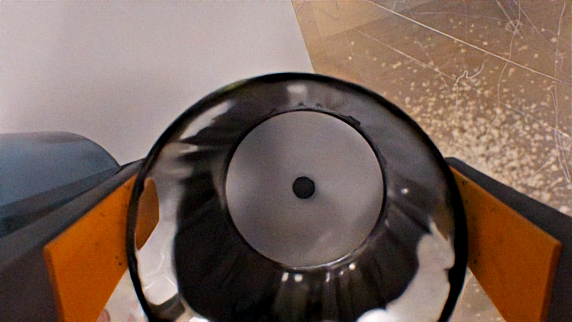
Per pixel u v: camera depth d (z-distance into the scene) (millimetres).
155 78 191
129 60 191
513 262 69
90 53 193
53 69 196
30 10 196
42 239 63
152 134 192
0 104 200
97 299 76
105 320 199
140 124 192
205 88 188
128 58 191
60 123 197
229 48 186
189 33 188
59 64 195
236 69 186
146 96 191
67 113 196
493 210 76
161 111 191
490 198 77
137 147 193
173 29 188
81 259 70
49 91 197
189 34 188
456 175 93
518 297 67
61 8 194
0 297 52
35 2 195
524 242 66
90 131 195
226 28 186
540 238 62
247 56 185
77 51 194
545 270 60
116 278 84
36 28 196
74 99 195
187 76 189
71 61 195
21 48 197
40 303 60
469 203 86
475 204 83
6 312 53
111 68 193
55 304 64
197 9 187
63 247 65
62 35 195
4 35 198
